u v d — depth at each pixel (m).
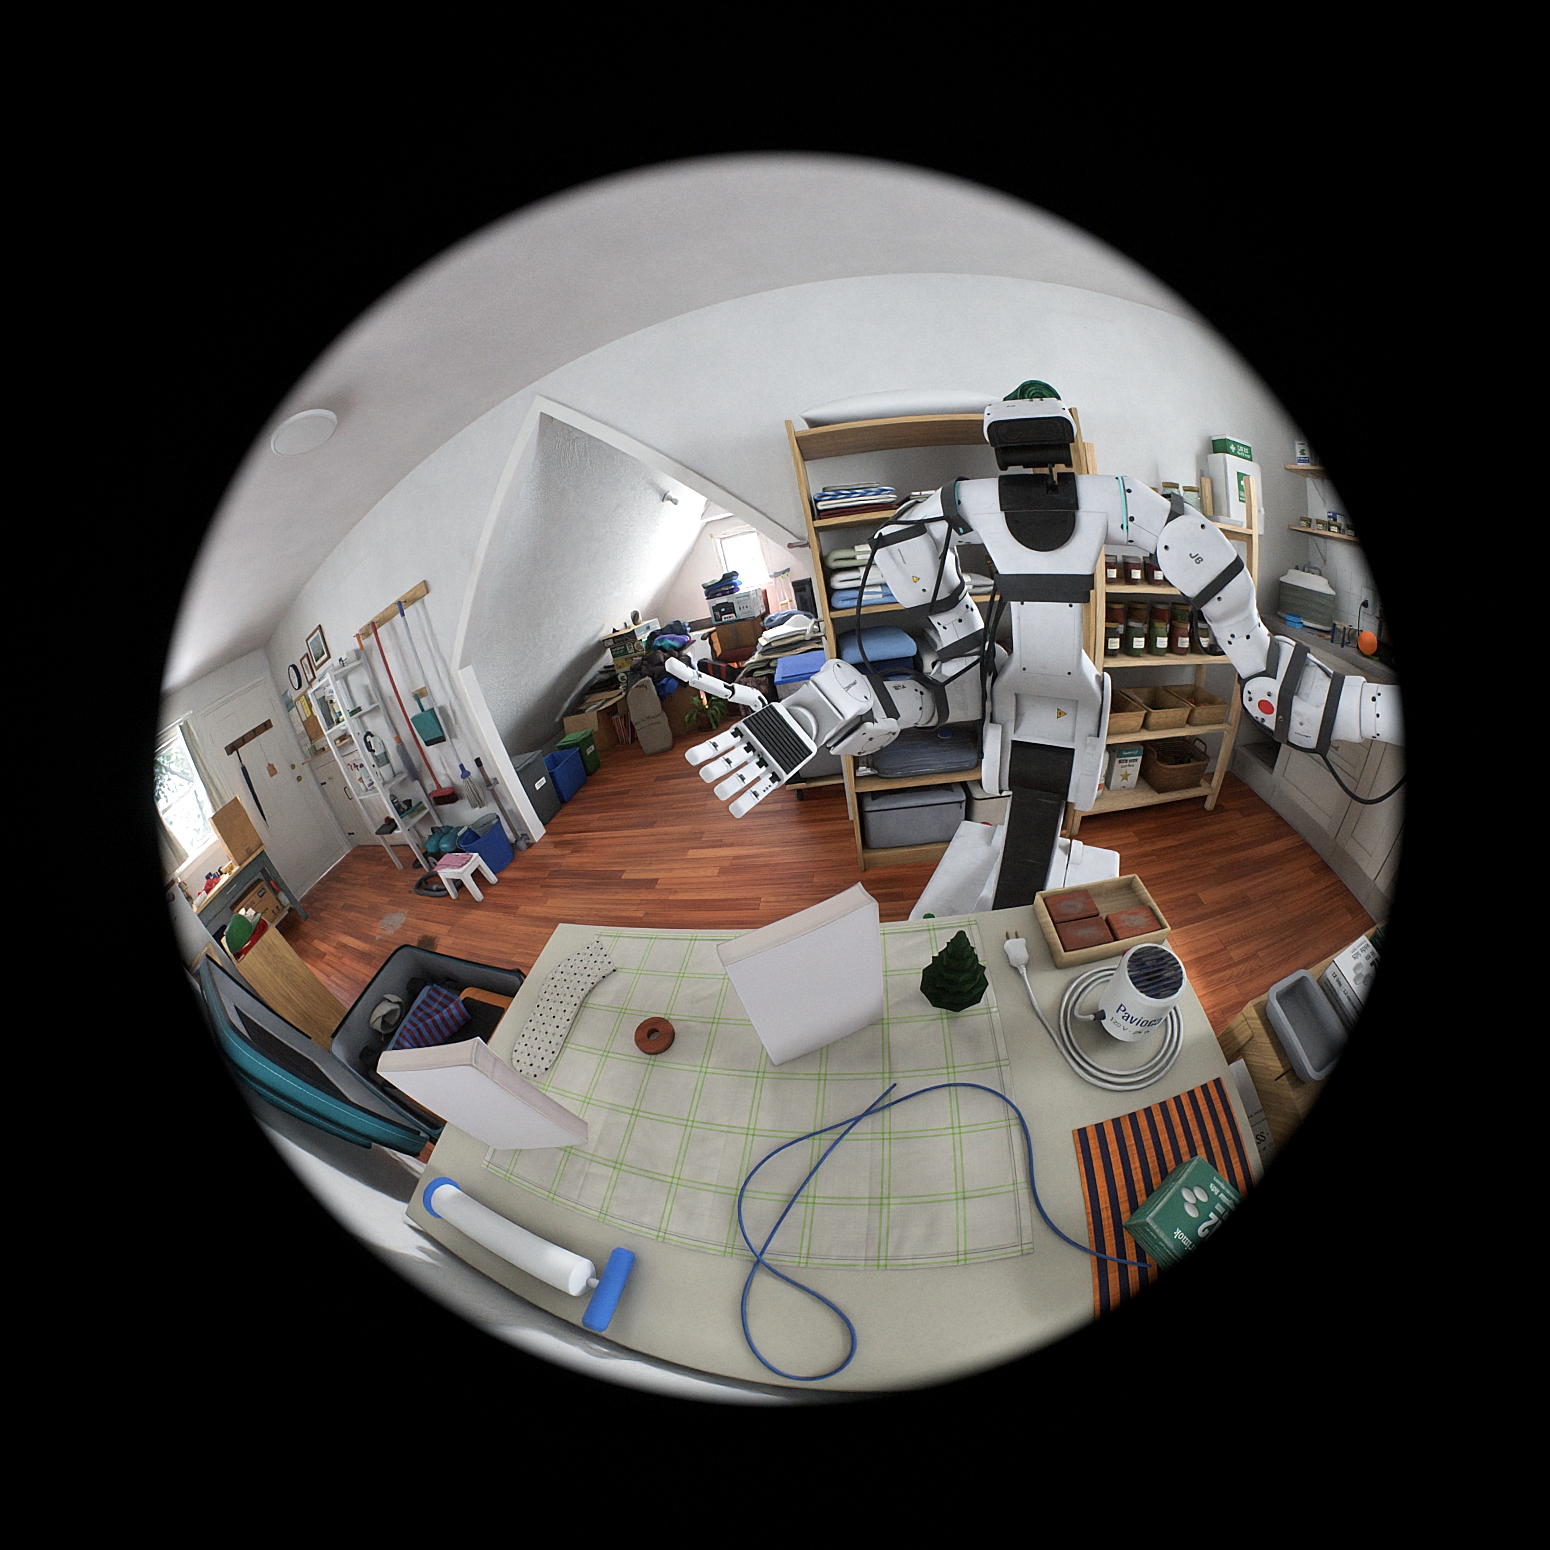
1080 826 1.602
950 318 0.897
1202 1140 0.166
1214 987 0.781
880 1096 0.331
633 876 1.967
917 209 0.447
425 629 1.786
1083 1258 0.135
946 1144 0.274
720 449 1.298
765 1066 0.386
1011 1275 0.149
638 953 0.559
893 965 0.470
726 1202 0.260
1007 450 0.430
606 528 2.501
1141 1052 0.275
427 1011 0.637
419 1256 0.128
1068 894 0.458
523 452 1.317
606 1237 0.224
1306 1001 0.173
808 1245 0.216
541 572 2.130
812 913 0.327
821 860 1.823
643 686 3.028
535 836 2.431
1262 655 0.338
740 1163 0.294
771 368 1.110
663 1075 0.389
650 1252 0.214
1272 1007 0.189
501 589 1.860
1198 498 1.005
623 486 2.305
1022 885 0.748
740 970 0.303
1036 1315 0.107
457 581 1.638
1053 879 0.918
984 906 0.875
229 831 1.401
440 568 1.604
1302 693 0.298
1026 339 0.876
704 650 4.688
